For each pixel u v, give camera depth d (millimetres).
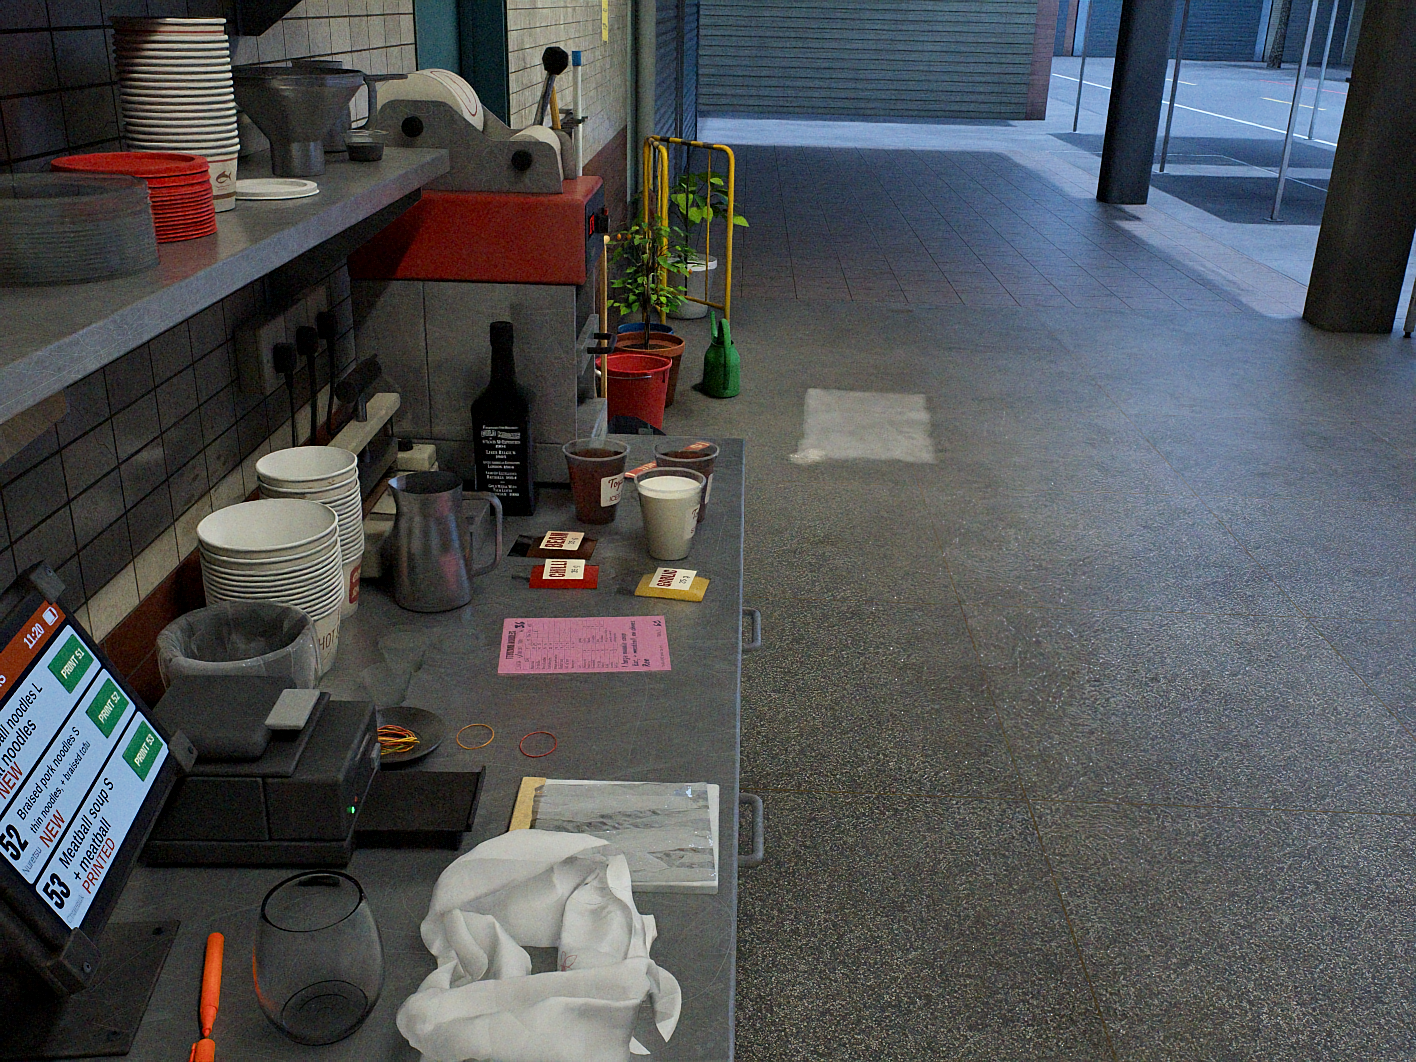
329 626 1393
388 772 1186
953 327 6481
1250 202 11004
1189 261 8346
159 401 1363
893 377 5589
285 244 1096
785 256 8162
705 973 993
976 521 4055
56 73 1138
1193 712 2984
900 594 3541
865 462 4548
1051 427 4980
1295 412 5248
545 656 1461
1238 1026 2064
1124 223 9757
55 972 793
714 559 1726
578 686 1401
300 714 1097
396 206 1615
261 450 1660
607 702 1370
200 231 1051
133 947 997
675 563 1711
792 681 3074
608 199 5749
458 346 1868
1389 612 3511
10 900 782
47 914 800
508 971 924
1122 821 2577
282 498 1452
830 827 2535
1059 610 3471
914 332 6362
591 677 1420
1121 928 2277
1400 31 6058
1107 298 7220
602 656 1465
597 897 1006
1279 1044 2031
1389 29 6079
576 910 983
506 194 1804
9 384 689
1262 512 4189
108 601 1267
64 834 850
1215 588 3629
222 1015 941
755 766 2729
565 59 1964
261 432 1658
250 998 958
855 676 3104
